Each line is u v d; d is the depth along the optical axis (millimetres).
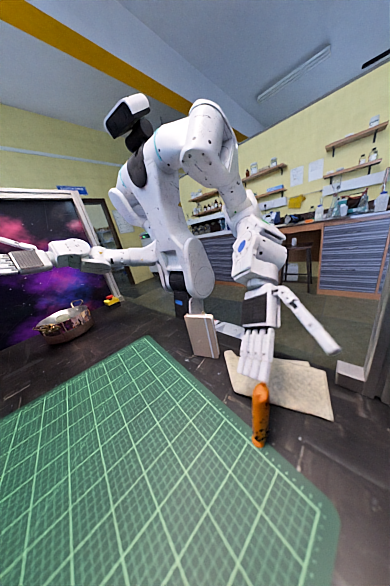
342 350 1186
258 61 2615
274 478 225
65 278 903
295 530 186
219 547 185
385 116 1595
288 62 2740
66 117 2924
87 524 219
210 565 176
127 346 584
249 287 337
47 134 2844
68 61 2091
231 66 2605
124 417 346
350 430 259
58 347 676
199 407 335
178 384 396
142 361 496
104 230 6639
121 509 226
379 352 258
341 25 2332
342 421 271
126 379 442
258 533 189
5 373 577
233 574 169
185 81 2394
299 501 204
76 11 1442
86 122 3128
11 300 759
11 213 735
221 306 2192
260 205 2576
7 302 750
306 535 182
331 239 1719
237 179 517
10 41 1797
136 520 214
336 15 2194
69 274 914
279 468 233
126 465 270
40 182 2837
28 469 291
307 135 1991
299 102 3826
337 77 3295
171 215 570
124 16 1725
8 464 305
